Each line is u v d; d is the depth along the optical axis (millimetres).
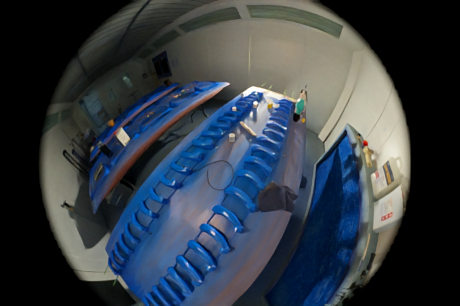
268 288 531
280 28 590
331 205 641
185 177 555
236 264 313
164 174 567
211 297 208
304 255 580
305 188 1188
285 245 844
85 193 788
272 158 555
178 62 2082
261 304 403
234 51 1388
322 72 833
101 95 1738
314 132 1793
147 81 3392
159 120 936
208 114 2238
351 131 530
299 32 479
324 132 1532
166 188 526
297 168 540
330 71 705
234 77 1928
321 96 1177
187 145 689
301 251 665
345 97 767
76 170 725
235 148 646
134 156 742
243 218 422
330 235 445
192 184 533
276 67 1305
